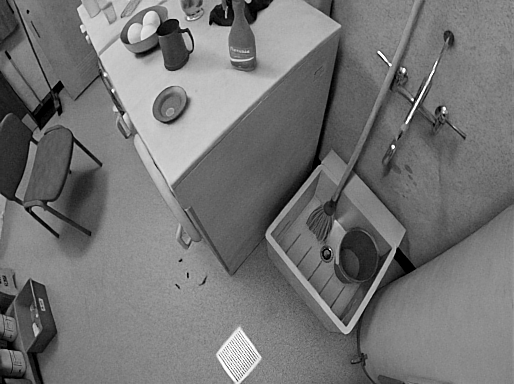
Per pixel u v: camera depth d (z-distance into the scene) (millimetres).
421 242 1148
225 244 1062
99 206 1657
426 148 859
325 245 1444
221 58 724
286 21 791
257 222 1246
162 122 638
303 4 836
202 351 1278
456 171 771
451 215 886
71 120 2050
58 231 1584
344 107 1159
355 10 804
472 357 395
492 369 321
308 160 1361
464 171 735
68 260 1491
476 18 449
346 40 923
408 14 640
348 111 1151
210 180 691
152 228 1578
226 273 1453
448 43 558
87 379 1170
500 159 569
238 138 686
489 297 379
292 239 1486
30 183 1222
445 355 505
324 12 836
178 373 1226
